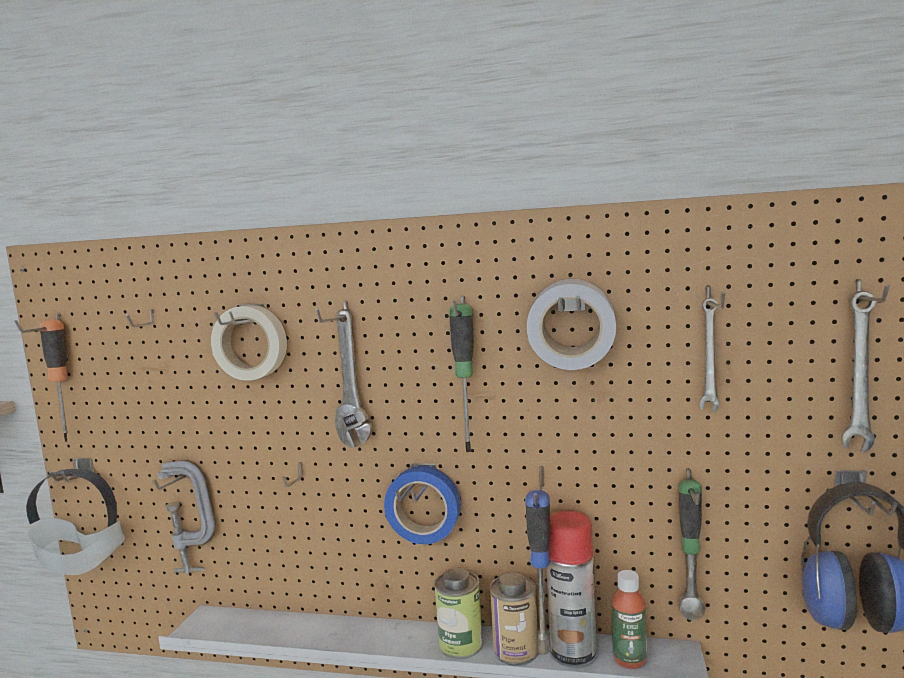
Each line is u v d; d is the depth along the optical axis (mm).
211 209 997
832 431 842
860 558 863
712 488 888
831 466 850
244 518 1058
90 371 1071
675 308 857
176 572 1106
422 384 951
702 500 894
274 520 1046
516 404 926
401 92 904
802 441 852
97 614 1160
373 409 975
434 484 937
